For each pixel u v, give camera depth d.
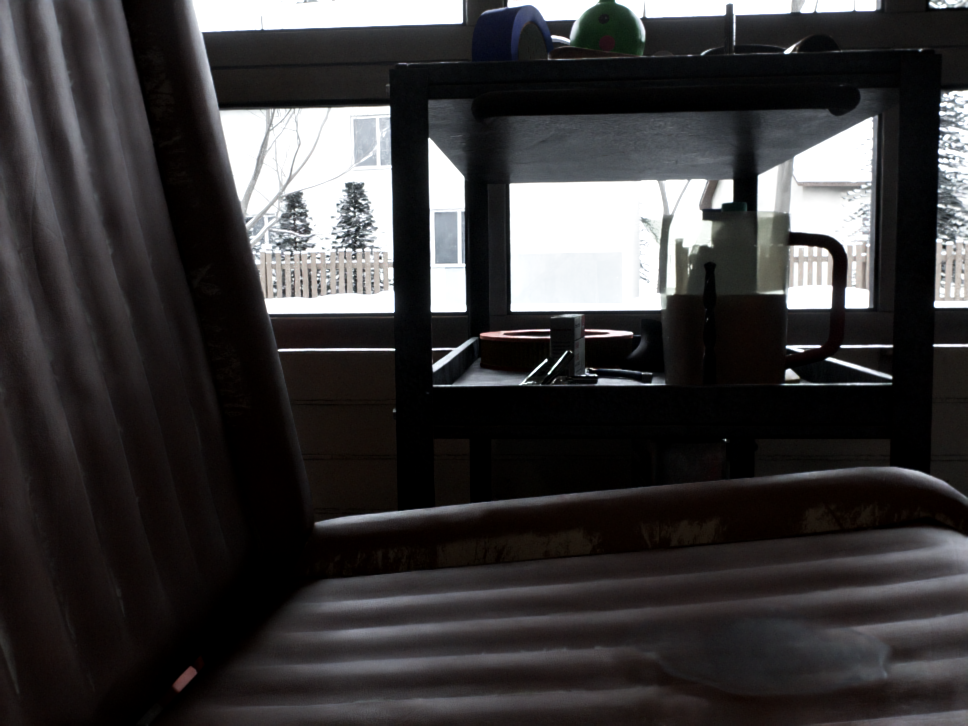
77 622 0.425
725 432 0.896
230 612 0.613
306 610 0.588
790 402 0.889
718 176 1.597
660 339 1.375
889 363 1.725
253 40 1.758
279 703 0.467
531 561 0.636
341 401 1.805
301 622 0.575
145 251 0.579
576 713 0.417
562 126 1.056
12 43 0.478
